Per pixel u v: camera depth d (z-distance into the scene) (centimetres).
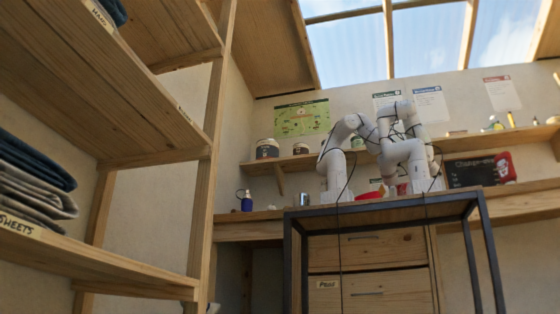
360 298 126.7
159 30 98.6
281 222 152.2
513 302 150.3
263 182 229.9
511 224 166.8
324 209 116.5
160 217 128.4
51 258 49.5
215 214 160.0
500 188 125.3
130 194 112.8
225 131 203.6
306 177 222.2
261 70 249.8
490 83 211.5
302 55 235.6
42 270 71.3
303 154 207.6
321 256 139.4
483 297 157.0
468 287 162.1
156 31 98.9
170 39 102.1
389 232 135.3
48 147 81.3
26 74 62.1
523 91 201.0
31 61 58.7
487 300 155.6
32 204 42.9
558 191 118.9
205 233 79.4
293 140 238.2
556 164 173.4
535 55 204.3
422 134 140.8
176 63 107.9
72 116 76.6
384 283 126.6
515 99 200.4
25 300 67.0
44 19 50.4
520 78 205.7
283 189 221.2
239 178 216.5
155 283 70.3
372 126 150.5
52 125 80.2
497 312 84.2
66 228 83.7
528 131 172.4
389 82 236.5
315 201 212.7
